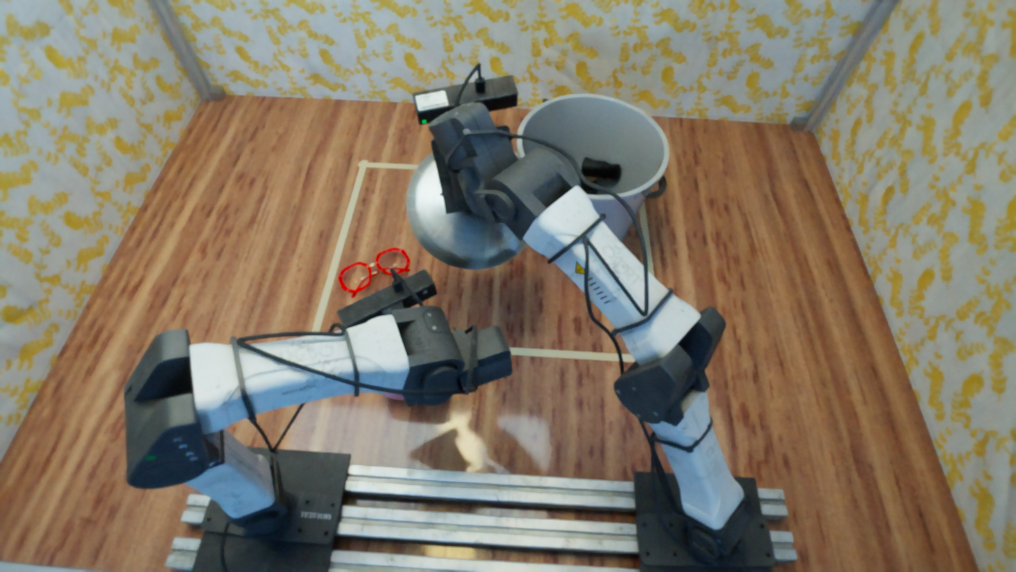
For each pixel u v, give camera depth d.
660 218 1.174
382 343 0.497
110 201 1.072
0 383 0.850
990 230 0.818
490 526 0.787
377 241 1.122
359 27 1.200
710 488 0.614
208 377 0.425
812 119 1.307
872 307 1.058
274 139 1.287
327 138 1.292
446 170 0.680
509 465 0.874
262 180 1.212
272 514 0.669
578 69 1.262
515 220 0.532
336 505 0.781
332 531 0.762
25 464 0.854
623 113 1.023
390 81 1.320
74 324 0.998
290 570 0.742
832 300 1.065
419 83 1.320
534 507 0.839
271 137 1.290
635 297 0.499
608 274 0.500
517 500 0.807
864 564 0.801
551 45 1.213
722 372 0.973
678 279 1.085
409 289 0.625
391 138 1.296
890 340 1.017
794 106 1.313
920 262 0.962
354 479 0.824
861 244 1.135
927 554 0.809
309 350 0.469
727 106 1.326
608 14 1.143
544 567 0.757
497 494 0.810
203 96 1.353
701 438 0.583
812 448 0.899
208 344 0.443
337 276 1.071
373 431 0.900
